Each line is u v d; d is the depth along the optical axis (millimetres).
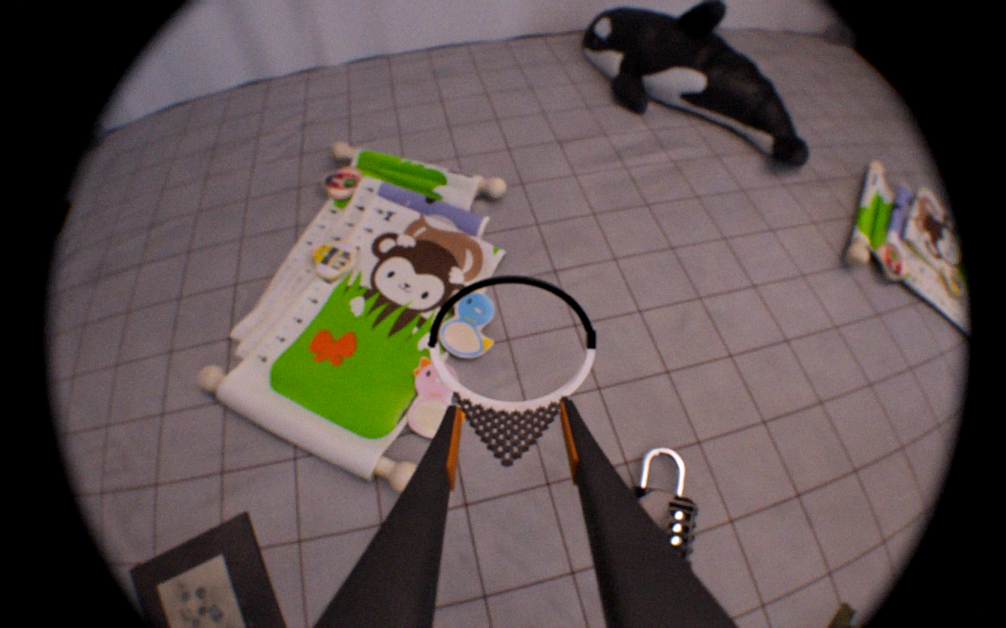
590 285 424
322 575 296
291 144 541
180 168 526
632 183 498
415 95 592
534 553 306
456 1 607
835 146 551
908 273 424
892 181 520
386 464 318
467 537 311
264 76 628
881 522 306
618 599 79
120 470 328
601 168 511
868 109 615
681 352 387
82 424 347
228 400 341
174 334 397
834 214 480
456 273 416
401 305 401
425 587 85
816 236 461
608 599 81
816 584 287
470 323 387
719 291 421
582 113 568
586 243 451
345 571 298
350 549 306
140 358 383
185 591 278
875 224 445
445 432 133
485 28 655
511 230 460
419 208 454
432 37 650
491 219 468
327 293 405
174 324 403
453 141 536
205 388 346
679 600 76
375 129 552
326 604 286
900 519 305
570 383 162
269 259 442
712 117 550
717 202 484
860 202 470
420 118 563
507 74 619
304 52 616
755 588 289
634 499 103
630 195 488
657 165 515
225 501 320
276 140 547
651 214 473
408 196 456
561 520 317
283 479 330
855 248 412
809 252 448
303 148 535
